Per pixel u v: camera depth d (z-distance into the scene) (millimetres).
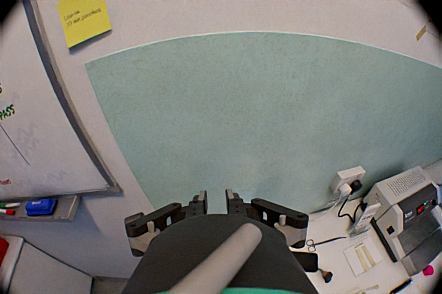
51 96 215
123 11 173
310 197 544
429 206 409
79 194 374
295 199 533
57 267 750
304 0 187
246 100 290
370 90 296
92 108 258
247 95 284
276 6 194
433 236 369
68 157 302
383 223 469
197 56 232
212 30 214
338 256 481
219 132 326
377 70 263
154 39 209
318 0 185
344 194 469
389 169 553
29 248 594
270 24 213
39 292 535
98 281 1130
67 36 168
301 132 352
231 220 67
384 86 290
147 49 212
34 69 176
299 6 194
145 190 404
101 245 625
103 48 200
